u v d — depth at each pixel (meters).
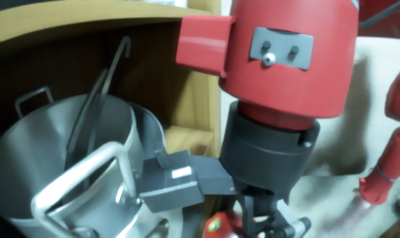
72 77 0.420
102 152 0.104
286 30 0.074
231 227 0.146
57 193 0.059
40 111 0.226
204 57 0.097
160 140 0.289
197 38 0.098
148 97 0.589
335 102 0.079
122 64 0.566
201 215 0.284
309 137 0.099
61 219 0.070
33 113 0.207
